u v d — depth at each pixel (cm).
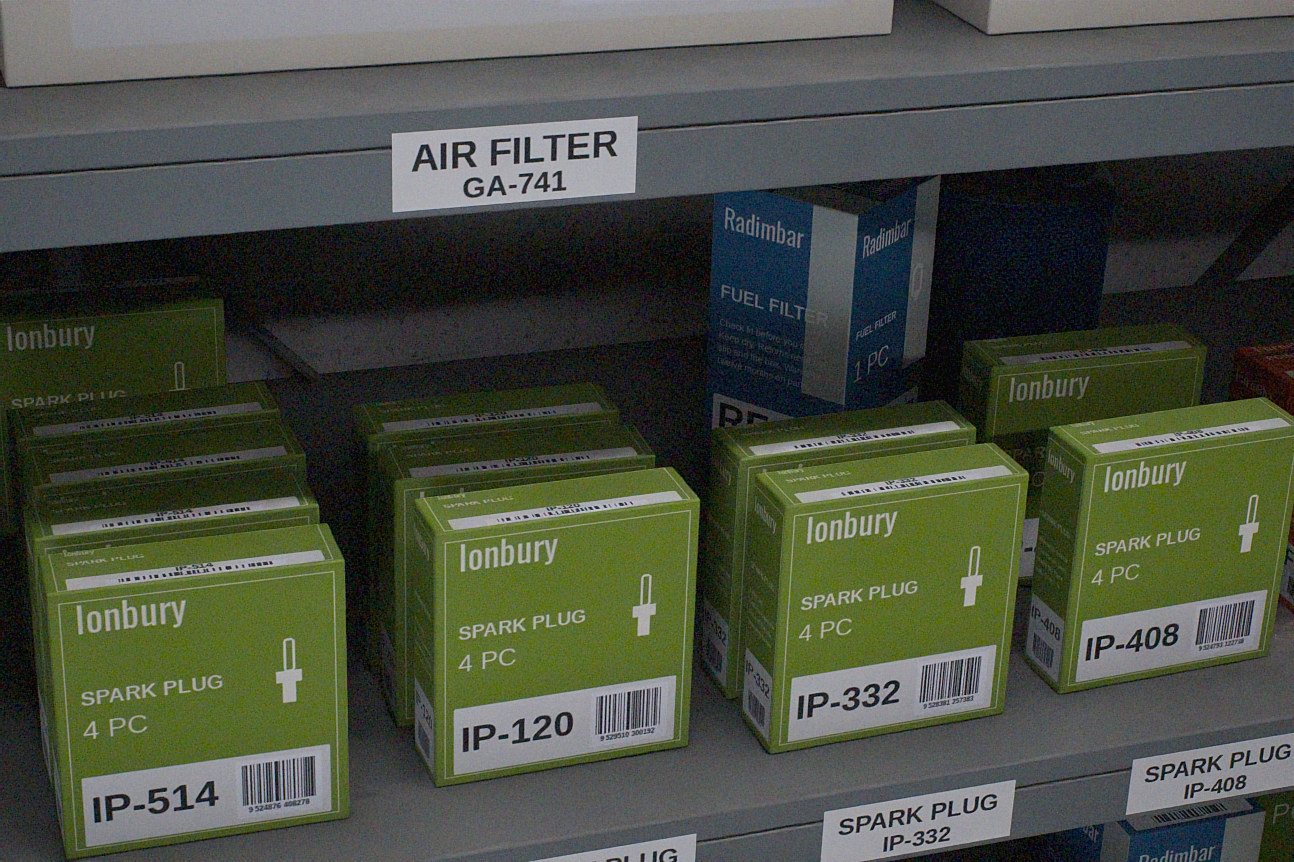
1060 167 109.7
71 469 85.6
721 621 91.9
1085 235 107.5
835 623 87.7
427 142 72.0
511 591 84.1
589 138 73.6
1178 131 80.5
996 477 87.6
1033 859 131.2
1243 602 95.2
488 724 86.0
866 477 87.2
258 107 71.0
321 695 82.1
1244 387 101.7
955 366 110.0
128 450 87.1
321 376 118.5
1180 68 79.6
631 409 116.2
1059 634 92.9
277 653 80.9
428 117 71.8
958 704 91.2
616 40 77.2
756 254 103.7
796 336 103.9
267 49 73.7
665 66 76.2
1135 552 92.1
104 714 79.8
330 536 81.7
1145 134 80.1
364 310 119.7
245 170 70.5
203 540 81.1
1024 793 90.0
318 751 82.9
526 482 87.2
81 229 69.6
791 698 88.3
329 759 83.2
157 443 87.7
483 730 86.0
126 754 80.7
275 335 118.7
